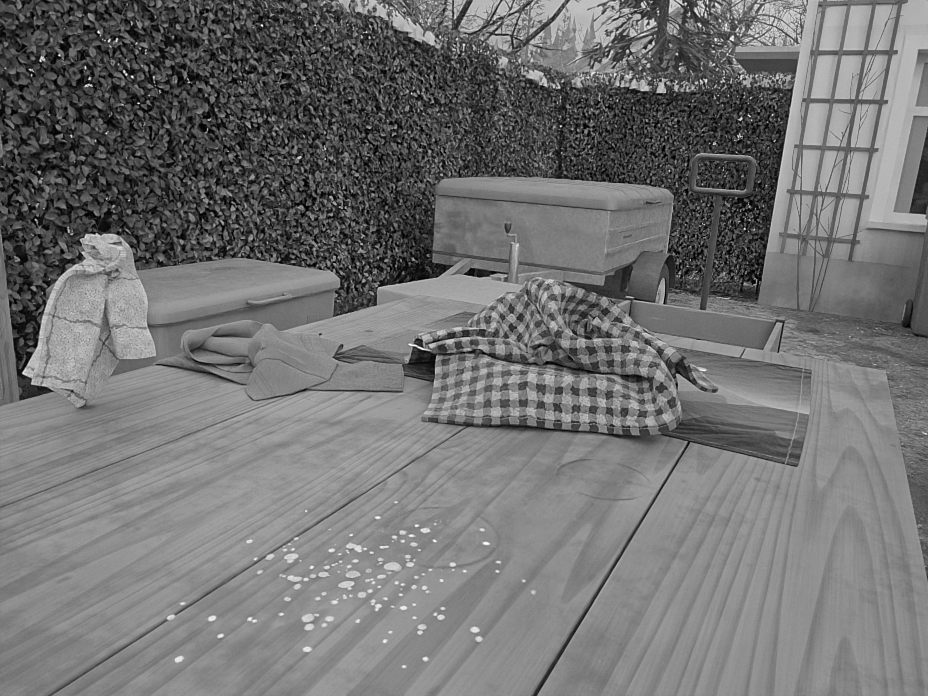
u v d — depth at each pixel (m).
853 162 5.116
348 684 0.314
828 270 5.334
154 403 0.635
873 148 5.018
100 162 2.479
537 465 0.554
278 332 0.807
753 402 0.736
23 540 0.409
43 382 0.551
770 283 5.546
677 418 0.602
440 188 3.891
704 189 2.321
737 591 0.402
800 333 4.640
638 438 0.622
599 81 6.106
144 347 0.614
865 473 0.575
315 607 0.366
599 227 3.523
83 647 0.327
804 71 5.145
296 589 0.380
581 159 6.182
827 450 0.620
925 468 2.545
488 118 5.030
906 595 0.407
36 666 0.313
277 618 0.356
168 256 3.009
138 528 0.430
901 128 4.930
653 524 0.473
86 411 0.607
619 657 0.342
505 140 5.412
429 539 0.438
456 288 2.664
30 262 2.293
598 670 0.333
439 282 2.769
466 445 0.584
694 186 2.334
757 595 0.399
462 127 5.033
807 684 0.331
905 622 0.382
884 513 0.507
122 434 0.565
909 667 0.346
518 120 5.475
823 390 0.795
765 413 0.704
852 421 0.698
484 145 5.054
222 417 0.612
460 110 4.627
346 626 0.353
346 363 0.789
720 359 0.898
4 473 0.488
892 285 5.154
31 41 2.219
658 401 0.608
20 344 2.310
